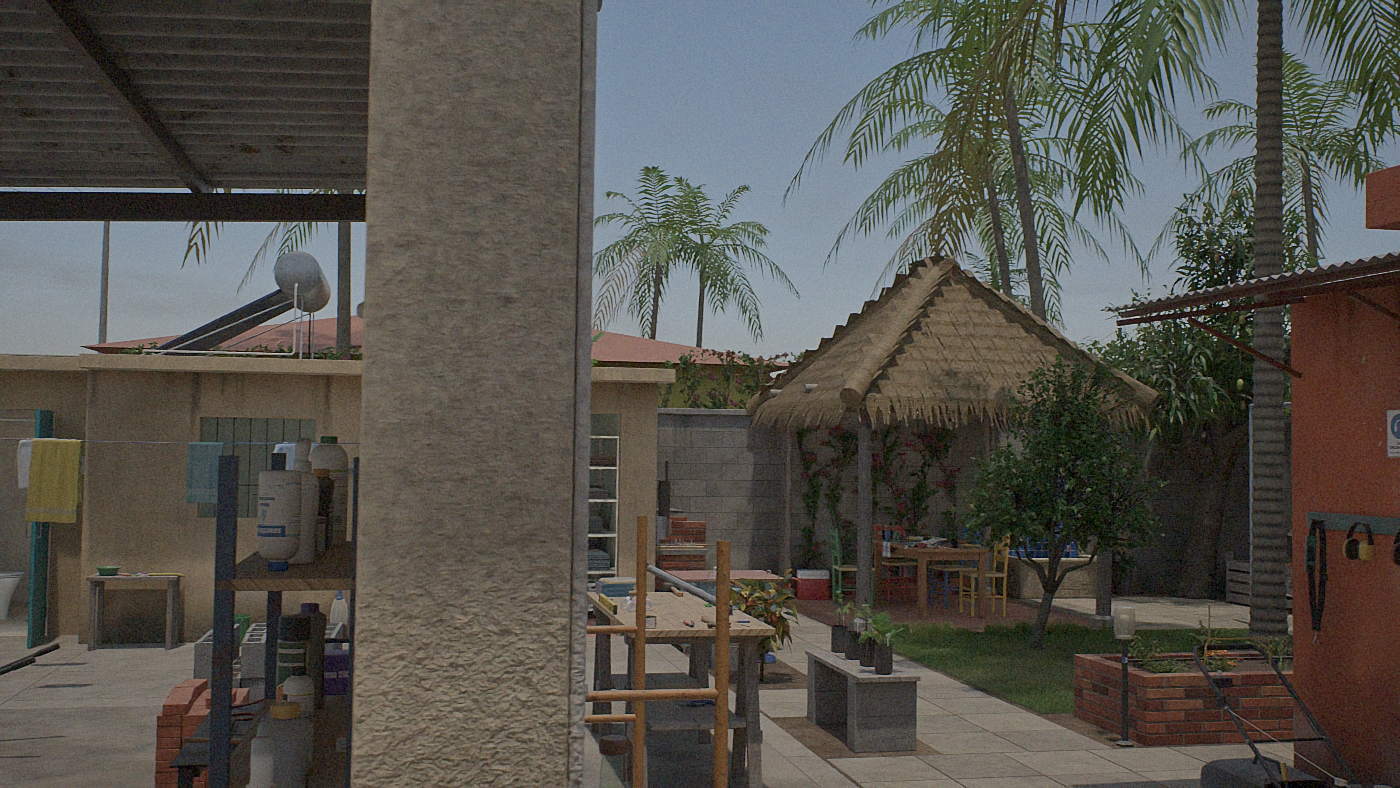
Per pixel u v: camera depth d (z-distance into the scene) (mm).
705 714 7212
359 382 12418
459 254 966
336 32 3336
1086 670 9038
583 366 981
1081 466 11853
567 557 972
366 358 950
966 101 11539
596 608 8248
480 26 976
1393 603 6298
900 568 17086
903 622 14114
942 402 13273
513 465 967
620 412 12905
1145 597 16949
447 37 971
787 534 16264
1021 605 15854
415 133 963
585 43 993
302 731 1801
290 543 2342
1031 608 15561
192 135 4406
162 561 11997
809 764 7678
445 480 957
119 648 11619
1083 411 11878
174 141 4371
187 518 12057
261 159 4756
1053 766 7696
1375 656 6406
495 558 961
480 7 977
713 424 16672
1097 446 11431
